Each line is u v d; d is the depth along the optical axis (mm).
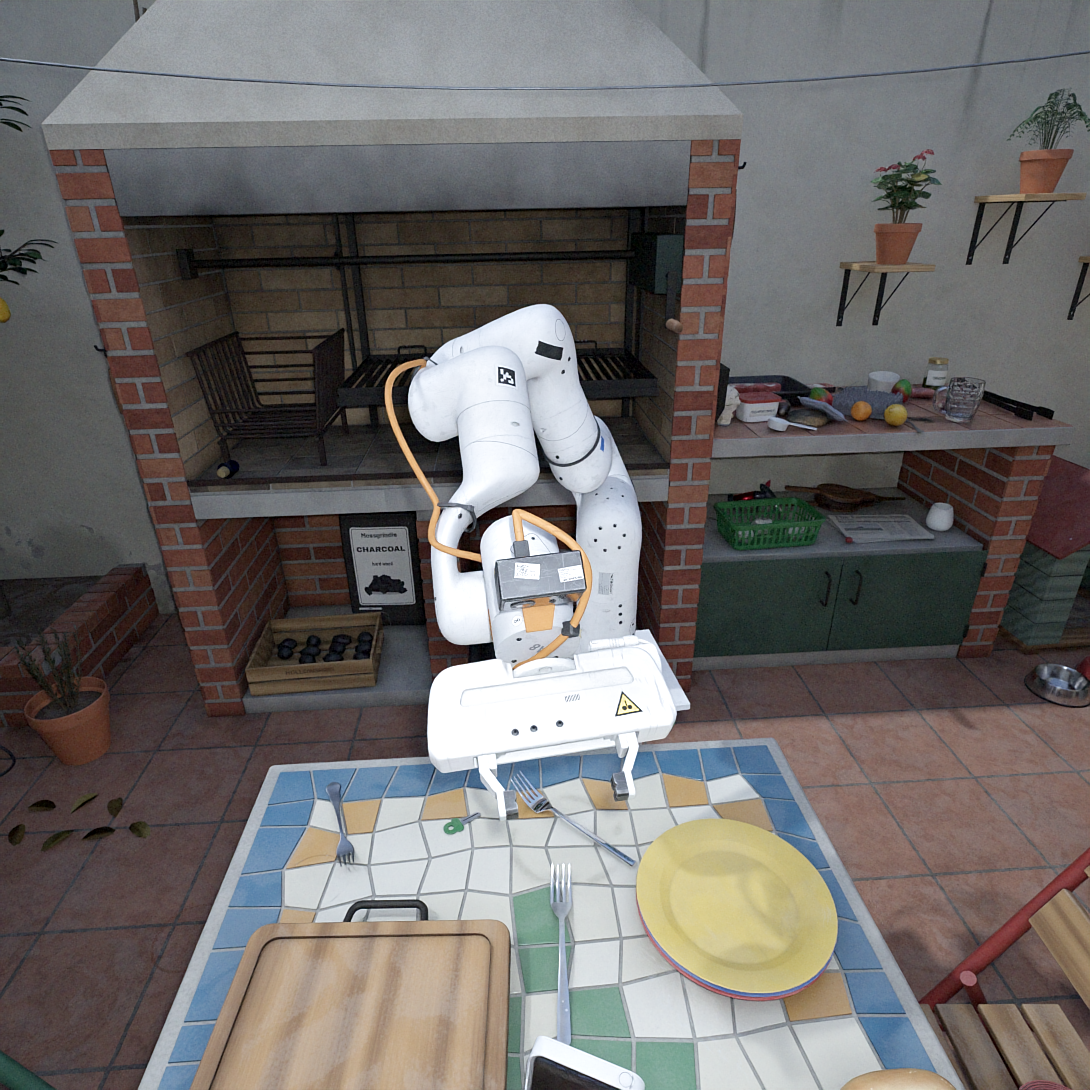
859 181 2334
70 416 2511
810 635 2391
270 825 911
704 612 2325
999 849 1737
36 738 2184
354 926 747
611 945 751
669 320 1742
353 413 2466
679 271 1765
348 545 2486
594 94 1607
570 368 908
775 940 736
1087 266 2494
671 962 712
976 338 2585
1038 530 2396
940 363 2472
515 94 1599
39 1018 1409
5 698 2187
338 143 1597
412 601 2586
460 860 855
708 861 827
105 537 2717
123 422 2531
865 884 1654
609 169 1653
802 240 2403
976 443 2095
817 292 2480
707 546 2345
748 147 2271
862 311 2518
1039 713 2203
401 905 782
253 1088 609
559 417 930
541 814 918
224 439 2020
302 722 2230
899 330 2555
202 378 2052
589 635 1078
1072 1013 1380
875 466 2781
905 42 2173
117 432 2545
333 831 902
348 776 988
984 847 1744
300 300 2298
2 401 2474
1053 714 2197
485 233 2242
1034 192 2202
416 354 2353
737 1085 628
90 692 2131
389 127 1590
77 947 1546
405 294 2306
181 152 1586
